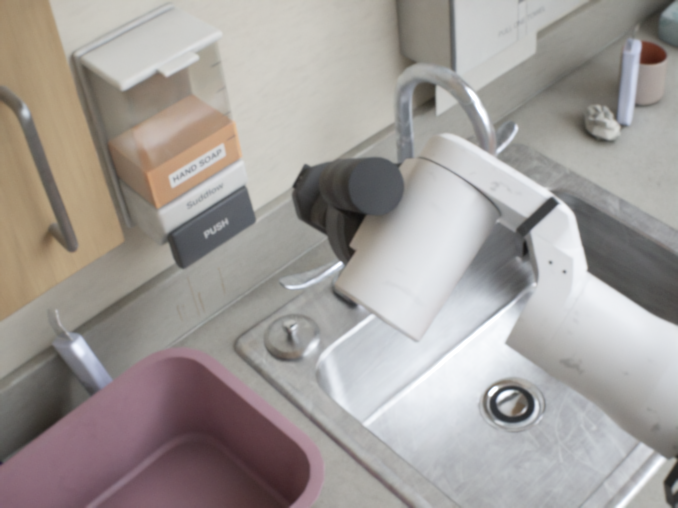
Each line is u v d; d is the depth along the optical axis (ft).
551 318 1.699
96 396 3.109
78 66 2.845
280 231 3.893
